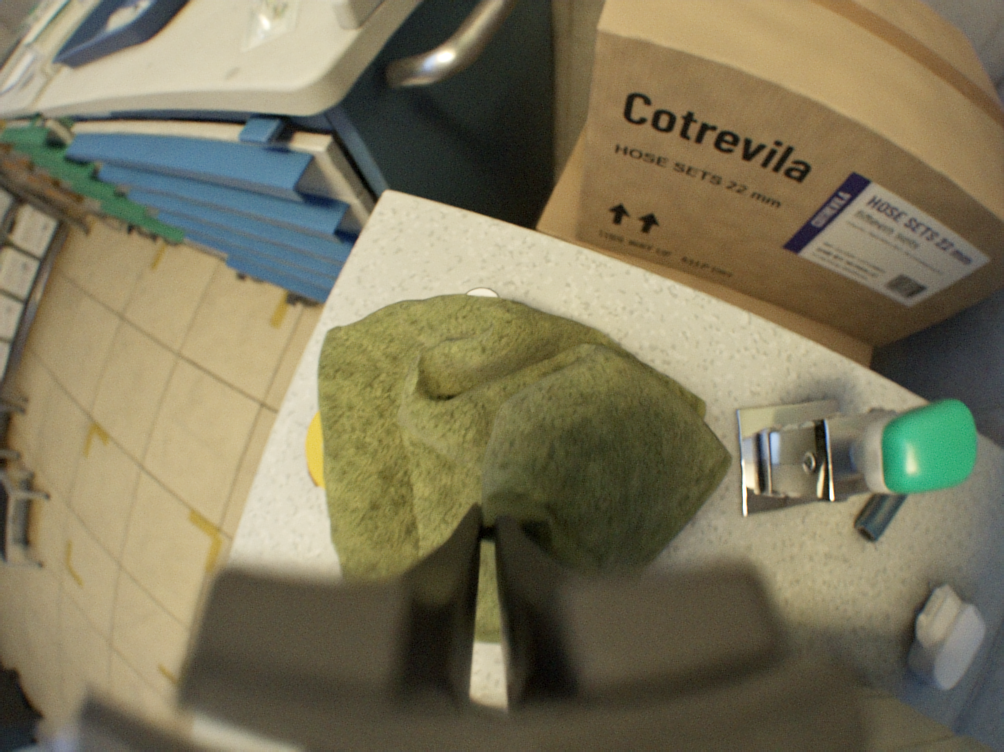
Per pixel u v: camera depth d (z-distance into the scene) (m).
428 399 0.181
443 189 0.495
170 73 0.254
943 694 0.155
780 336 0.231
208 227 0.612
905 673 0.170
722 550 0.211
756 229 0.354
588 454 0.151
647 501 0.169
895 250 0.279
